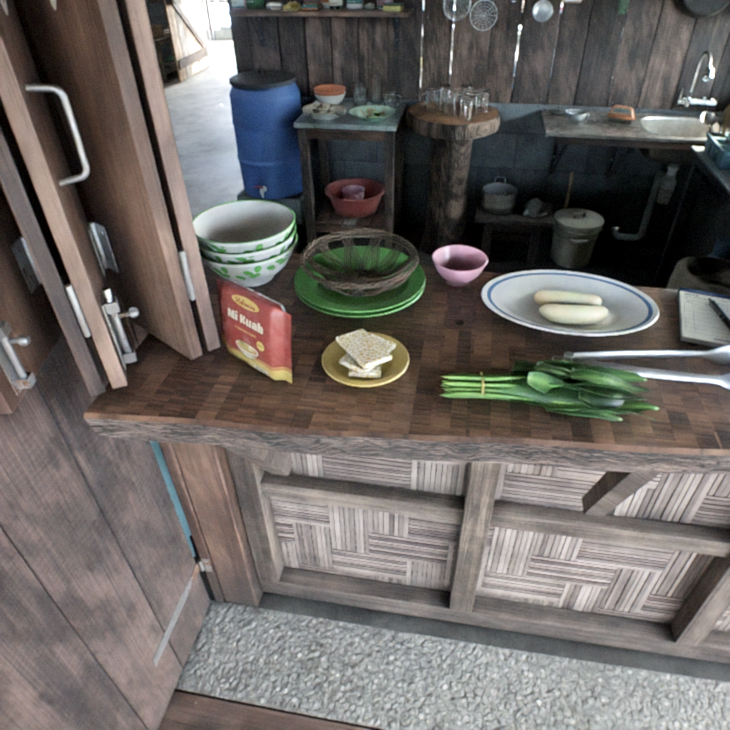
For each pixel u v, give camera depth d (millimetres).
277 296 964
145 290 791
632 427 709
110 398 766
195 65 7114
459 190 3046
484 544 1307
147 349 851
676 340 851
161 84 607
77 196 745
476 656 1508
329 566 1590
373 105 2946
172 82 6856
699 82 2807
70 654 995
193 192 4075
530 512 1258
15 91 530
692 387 767
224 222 1012
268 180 3118
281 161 3066
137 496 1173
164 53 7492
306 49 3150
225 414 738
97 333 704
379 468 1290
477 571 1380
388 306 876
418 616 1575
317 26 2955
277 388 777
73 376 936
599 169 3156
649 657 1496
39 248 618
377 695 1435
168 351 847
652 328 876
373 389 773
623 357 803
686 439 691
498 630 1562
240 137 3024
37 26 628
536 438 697
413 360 821
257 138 2975
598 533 1237
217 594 1609
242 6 2794
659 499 1197
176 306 750
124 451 1109
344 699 1429
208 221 989
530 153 3168
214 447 1205
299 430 716
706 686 1434
